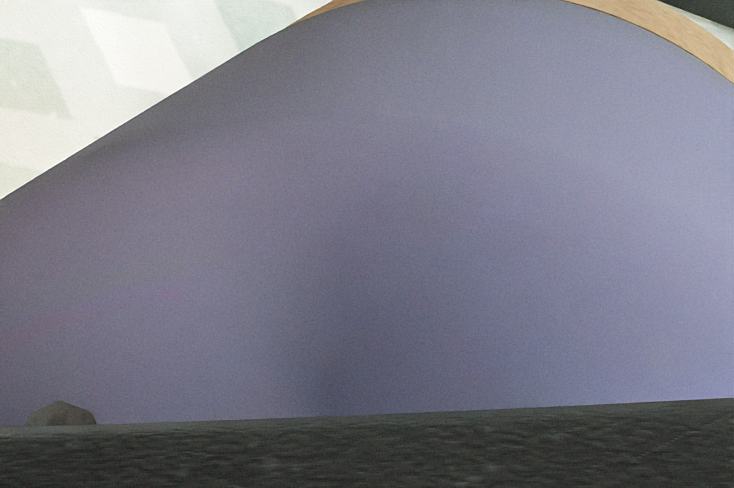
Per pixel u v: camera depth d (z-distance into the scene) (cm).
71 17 47.7
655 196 12.0
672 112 15.2
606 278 11.0
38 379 10.8
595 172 11.9
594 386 10.5
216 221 11.1
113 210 11.5
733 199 13.4
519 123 12.6
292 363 10.4
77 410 5.2
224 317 10.6
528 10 17.9
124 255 11.1
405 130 11.9
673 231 11.6
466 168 11.5
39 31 47.7
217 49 47.5
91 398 10.6
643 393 10.5
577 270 10.9
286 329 10.5
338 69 14.0
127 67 47.6
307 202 11.1
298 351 10.5
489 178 11.4
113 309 10.8
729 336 11.1
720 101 17.3
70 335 10.8
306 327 10.5
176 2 47.6
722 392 10.8
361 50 15.0
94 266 11.1
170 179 11.5
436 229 11.0
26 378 10.8
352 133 11.8
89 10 47.7
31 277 11.3
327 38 16.2
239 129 12.0
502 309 10.6
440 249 10.8
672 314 11.0
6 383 10.9
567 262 11.0
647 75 16.3
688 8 117.2
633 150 13.1
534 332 10.6
